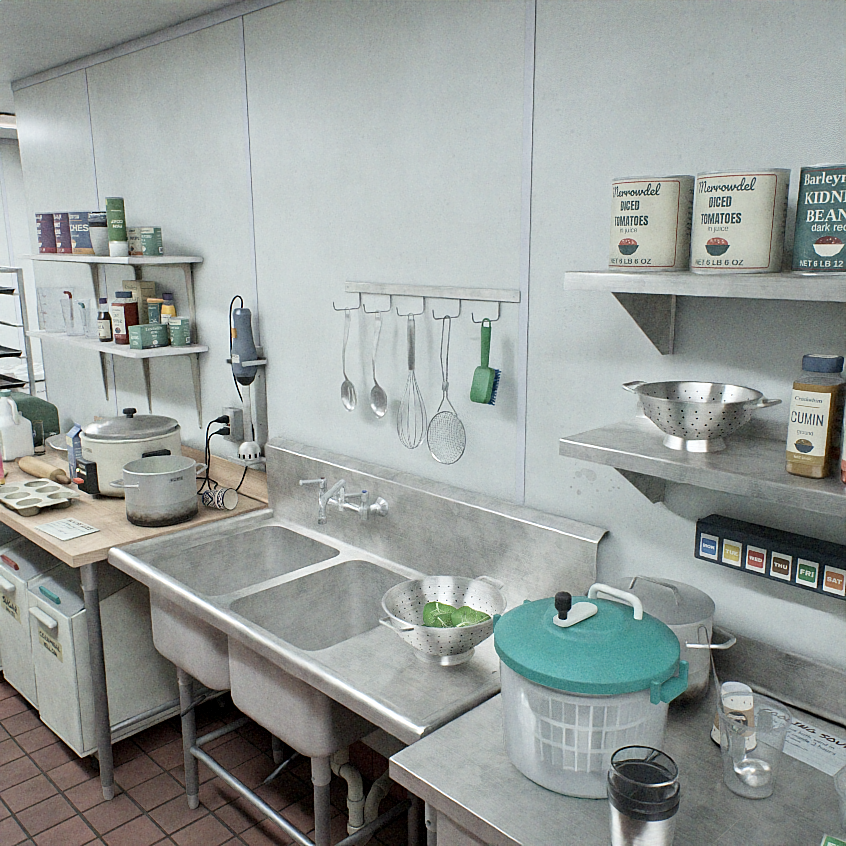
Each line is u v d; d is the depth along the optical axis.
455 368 2.318
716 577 1.847
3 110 5.096
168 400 3.558
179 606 2.459
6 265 6.630
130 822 2.722
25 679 3.216
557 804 1.429
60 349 4.307
